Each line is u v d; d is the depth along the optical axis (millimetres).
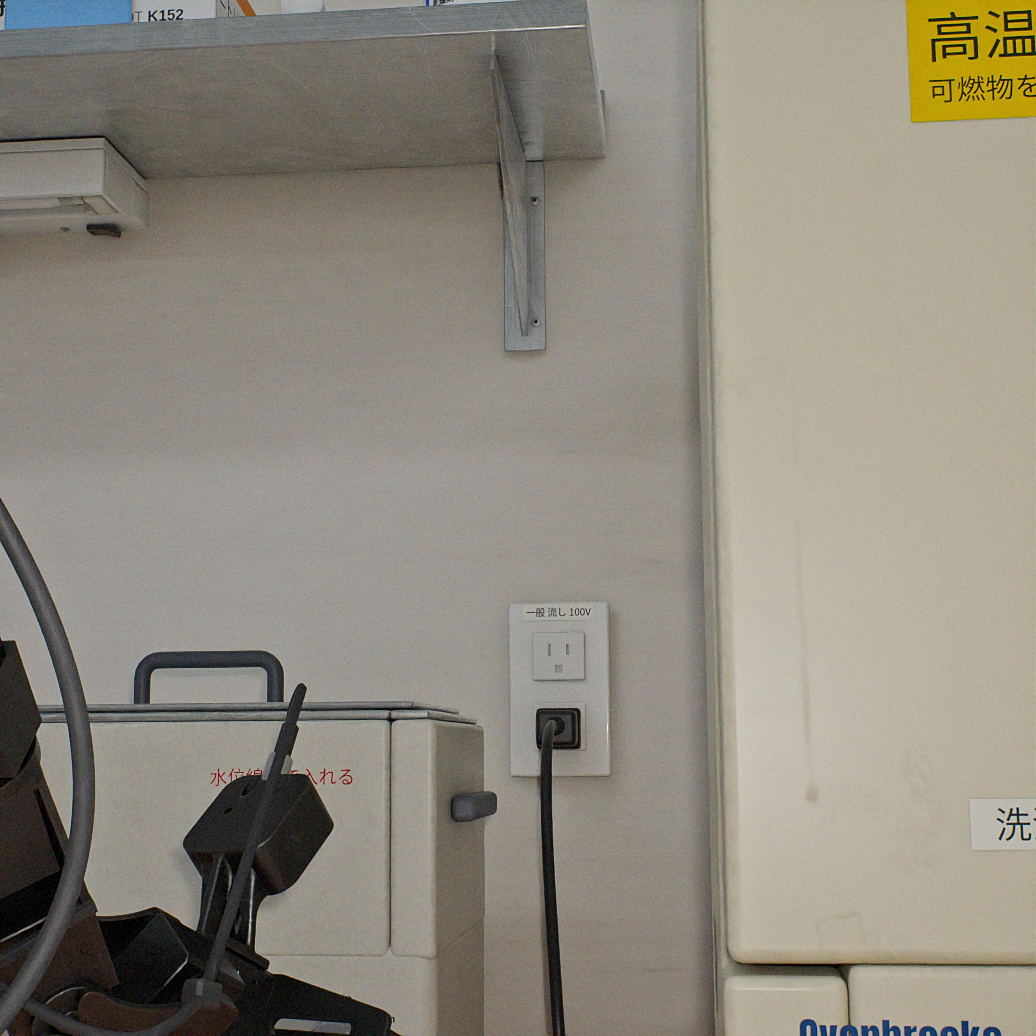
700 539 1150
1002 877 591
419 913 834
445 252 1200
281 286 1210
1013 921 588
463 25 983
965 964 593
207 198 1226
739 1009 594
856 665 607
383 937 835
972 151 629
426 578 1168
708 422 676
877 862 596
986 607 605
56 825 538
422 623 1164
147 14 1051
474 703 1152
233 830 671
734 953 599
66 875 334
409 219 1207
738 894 600
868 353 623
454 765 909
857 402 620
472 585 1164
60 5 1053
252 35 997
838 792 601
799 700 607
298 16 995
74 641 1190
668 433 1163
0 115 1102
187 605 1184
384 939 835
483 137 1147
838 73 639
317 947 837
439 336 1192
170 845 853
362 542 1177
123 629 1187
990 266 622
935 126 632
